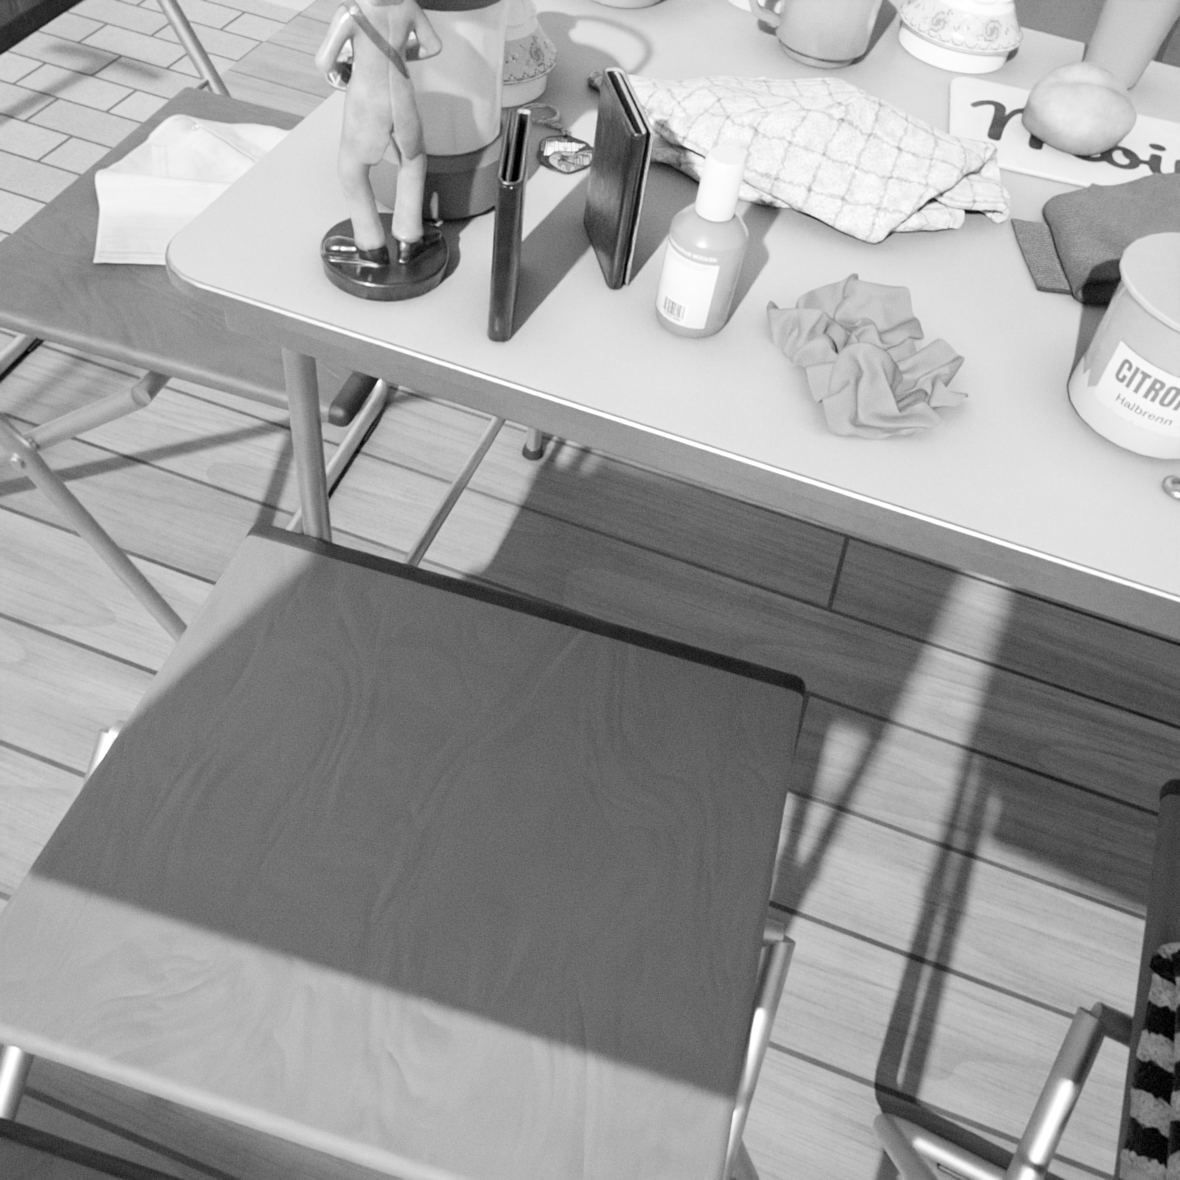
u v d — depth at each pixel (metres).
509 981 0.669
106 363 1.614
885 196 0.746
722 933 0.703
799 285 0.724
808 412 0.642
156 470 1.490
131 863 0.689
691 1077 0.645
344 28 0.551
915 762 1.326
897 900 1.208
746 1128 1.040
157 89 2.121
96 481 1.466
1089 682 1.436
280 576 0.847
